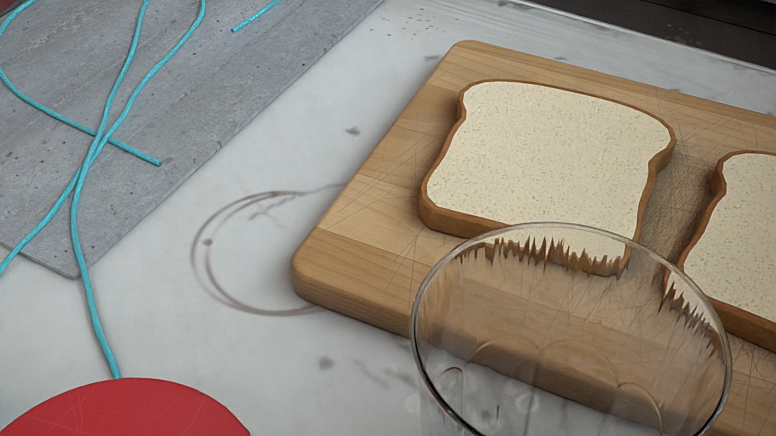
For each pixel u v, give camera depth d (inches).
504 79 18.35
